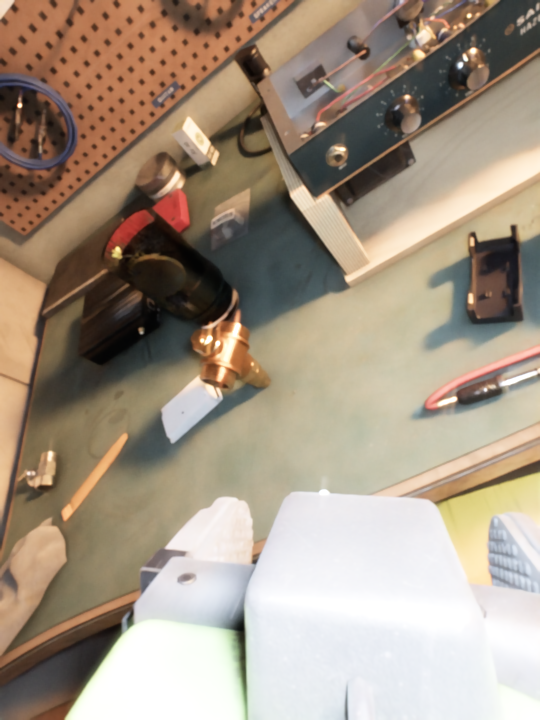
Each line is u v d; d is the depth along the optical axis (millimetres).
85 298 669
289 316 455
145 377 549
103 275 750
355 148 319
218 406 449
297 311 452
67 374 669
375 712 52
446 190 404
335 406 369
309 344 420
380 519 74
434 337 349
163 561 110
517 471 980
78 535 472
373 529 71
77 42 650
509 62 290
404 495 305
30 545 466
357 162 329
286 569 60
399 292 391
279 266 507
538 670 70
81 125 740
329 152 317
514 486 396
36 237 904
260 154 668
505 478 987
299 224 525
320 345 412
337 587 56
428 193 415
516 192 370
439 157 430
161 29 660
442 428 310
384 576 57
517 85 418
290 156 314
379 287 406
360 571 59
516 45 283
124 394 556
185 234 679
